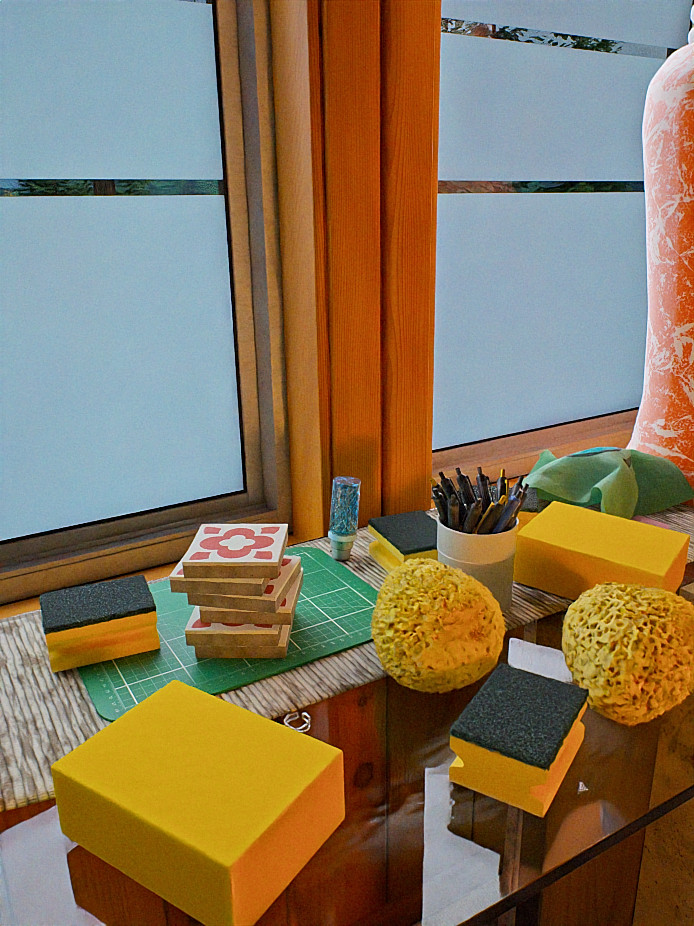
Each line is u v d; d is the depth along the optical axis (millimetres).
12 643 714
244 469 1057
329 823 488
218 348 990
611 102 1221
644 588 637
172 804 445
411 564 676
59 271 865
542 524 815
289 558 727
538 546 781
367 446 961
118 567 949
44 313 869
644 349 1428
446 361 1191
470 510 706
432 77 872
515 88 1118
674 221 946
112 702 624
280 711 614
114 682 650
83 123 837
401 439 986
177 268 934
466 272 1164
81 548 956
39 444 906
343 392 925
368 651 695
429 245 933
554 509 852
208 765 476
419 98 868
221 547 676
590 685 586
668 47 1252
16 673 667
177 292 942
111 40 829
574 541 778
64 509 943
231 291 977
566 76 1160
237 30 890
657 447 1045
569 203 1233
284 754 484
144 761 480
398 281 918
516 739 513
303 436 979
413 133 875
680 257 952
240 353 1003
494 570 731
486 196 1144
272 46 864
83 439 931
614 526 813
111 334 914
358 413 942
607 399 1412
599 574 751
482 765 519
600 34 1172
